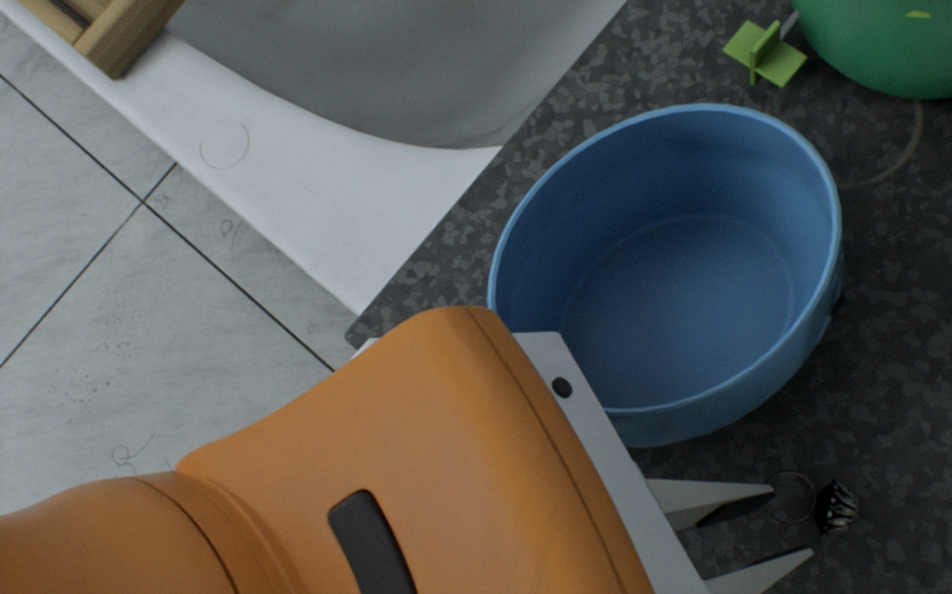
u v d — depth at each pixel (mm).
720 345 421
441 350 176
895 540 392
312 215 755
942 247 414
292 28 1310
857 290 418
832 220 342
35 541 171
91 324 1428
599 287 439
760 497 355
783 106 444
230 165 782
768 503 406
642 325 431
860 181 428
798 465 407
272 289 1377
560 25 1103
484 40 1218
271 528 186
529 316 419
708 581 303
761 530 404
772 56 426
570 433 175
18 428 1414
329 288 741
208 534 180
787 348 341
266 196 768
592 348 433
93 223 1468
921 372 405
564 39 1056
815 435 408
